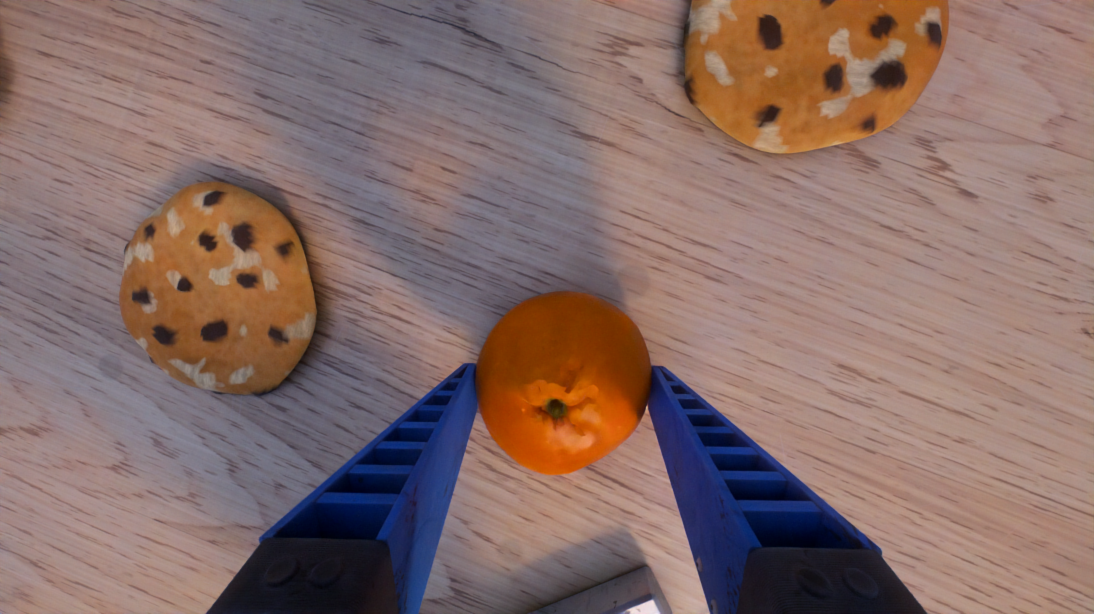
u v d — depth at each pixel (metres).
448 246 0.164
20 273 0.180
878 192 0.150
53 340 0.181
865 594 0.060
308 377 0.172
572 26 0.155
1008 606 0.156
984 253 0.149
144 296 0.163
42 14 0.171
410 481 0.083
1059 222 0.146
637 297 0.160
